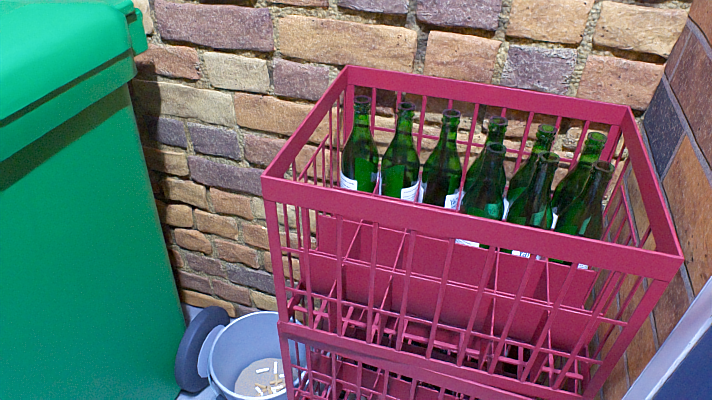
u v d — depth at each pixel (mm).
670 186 507
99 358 774
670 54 587
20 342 606
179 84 860
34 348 632
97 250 710
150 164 1014
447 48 666
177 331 1009
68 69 559
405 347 840
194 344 1015
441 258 684
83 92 593
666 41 573
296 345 757
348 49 712
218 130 891
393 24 680
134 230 786
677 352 410
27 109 522
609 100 637
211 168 958
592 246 420
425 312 654
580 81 636
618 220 662
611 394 541
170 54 823
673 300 441
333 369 679
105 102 652
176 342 1016
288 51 747
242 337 1074
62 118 571
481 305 615
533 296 671
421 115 721
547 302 578
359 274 644
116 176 711
